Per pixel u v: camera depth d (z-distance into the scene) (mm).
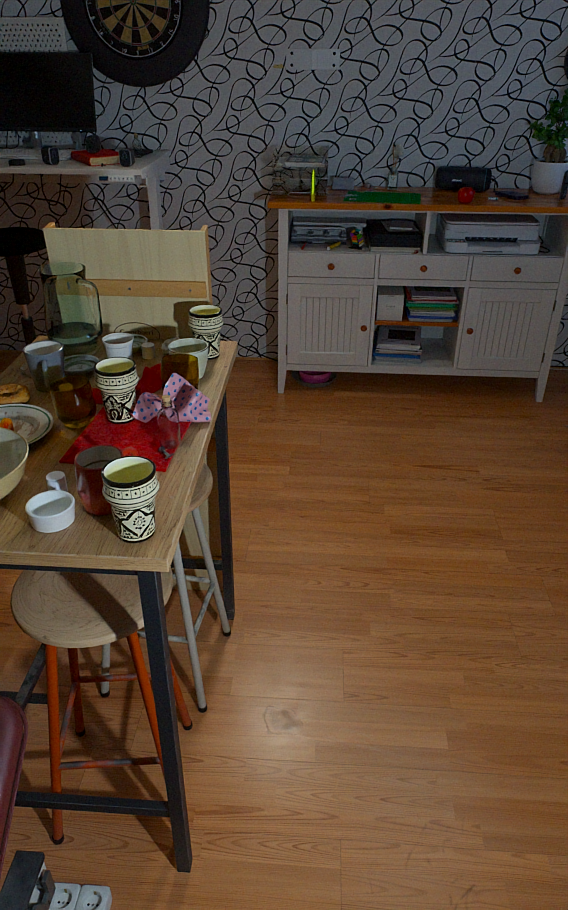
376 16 3065
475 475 2894
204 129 3354
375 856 1538
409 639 2097
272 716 1857
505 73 3143
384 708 1880
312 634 2114
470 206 3004
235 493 2774
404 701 1900
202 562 2062
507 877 1500
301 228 3273
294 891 1474
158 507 1118
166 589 1350
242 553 2448
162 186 3505
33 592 1334
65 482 1146
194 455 1259
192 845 1558
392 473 2905
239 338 3903
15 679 1962
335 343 3411
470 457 3019
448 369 3433
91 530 1065
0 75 3159
